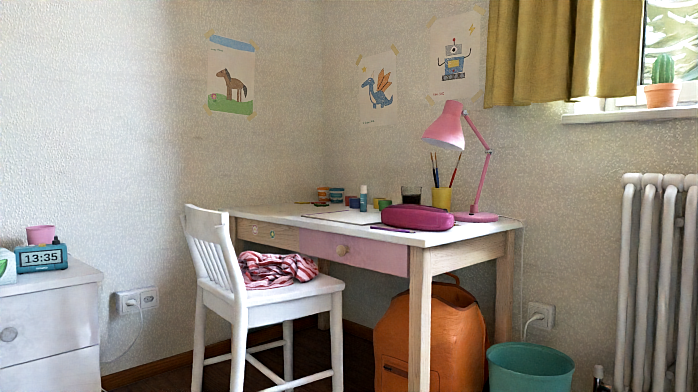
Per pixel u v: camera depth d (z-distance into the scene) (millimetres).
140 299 1657
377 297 2055
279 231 1651
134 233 1669
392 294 1993
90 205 1564
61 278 1169
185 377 1733
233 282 1132
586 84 1274
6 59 1384
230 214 1800
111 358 1640
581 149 1426
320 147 2248
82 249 1556
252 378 1727
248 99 1957
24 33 1410
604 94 1294
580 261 1446
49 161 1475
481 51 1641
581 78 1277
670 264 1176
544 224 1518
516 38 1443
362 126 2060
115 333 1645
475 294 1711
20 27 1403
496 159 1624
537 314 1499
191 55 1776
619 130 1350
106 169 1592
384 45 1949
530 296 1565
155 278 1731
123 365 1670
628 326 1311
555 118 1475
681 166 1251
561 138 1466
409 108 1876
